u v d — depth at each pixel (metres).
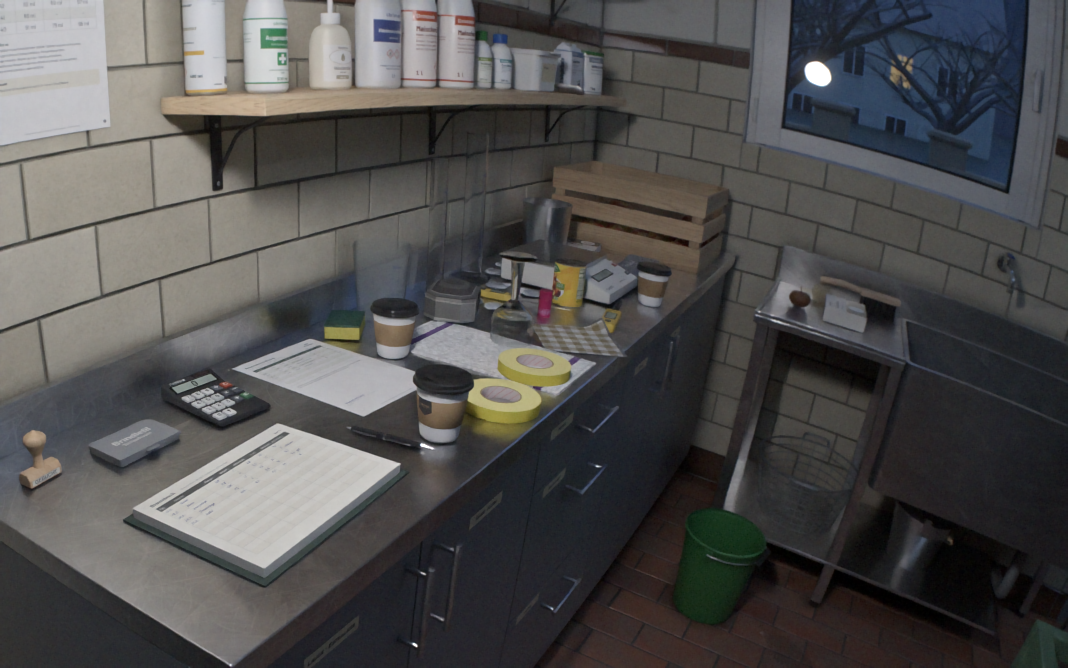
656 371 1.915
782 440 2.544
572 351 1.492
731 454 2.169
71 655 1.034
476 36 1.565
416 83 1.435
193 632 0.819
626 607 2.205
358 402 1.292
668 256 2.122
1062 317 1.622
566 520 1.641
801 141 2.087
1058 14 1.238
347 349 1.500
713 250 2.209
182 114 1.200
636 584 2.296
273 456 1.104
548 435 1.358
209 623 0.831
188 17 1.075
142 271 1.265
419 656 1.116
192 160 1.255
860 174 1.965
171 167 1.227
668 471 2.545
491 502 1.239
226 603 0.859
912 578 1.956
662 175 2.332
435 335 1.555
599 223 2.382
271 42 1.100
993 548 2.057
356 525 0.984
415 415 1.249
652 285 1.741
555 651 2.063
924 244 1.903
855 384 2.267
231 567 0.910
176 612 0.848
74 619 0.976
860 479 1.898
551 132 2.259
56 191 1.083
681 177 2.412
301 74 1.367
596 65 2.013
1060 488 1.426
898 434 1.752
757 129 2.175
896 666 1.873
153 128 1.169
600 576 2.148
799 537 2.177
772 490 2.213
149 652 0.876
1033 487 1.489
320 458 1.097
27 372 1.163
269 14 1.076
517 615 1.588
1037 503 1.492
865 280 2.072
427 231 1.886
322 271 1.625
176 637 0.821
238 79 1.258
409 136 1.694
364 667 1.080
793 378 2.428
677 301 1.833
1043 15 1.274
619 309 1.750
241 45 1.233
